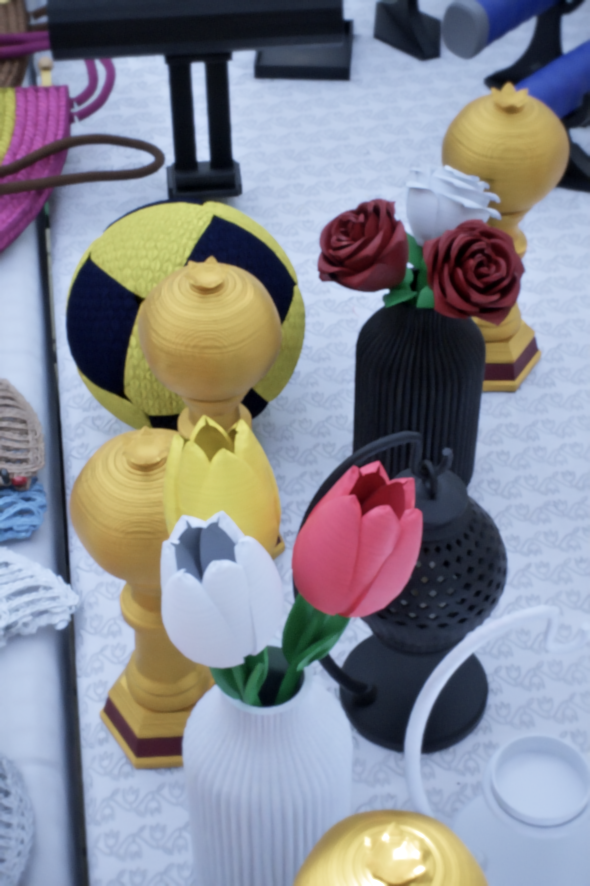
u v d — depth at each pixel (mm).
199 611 528
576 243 1058
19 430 912
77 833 842
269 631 549
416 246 819
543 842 717
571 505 882
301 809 621
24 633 811
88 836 742
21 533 859
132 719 749
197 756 629
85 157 1136
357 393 847
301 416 937
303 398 948
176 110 1034
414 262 813
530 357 959
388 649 798
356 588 560
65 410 951
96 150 1143
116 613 828
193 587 525
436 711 770
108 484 648
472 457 873
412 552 558
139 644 727
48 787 754
